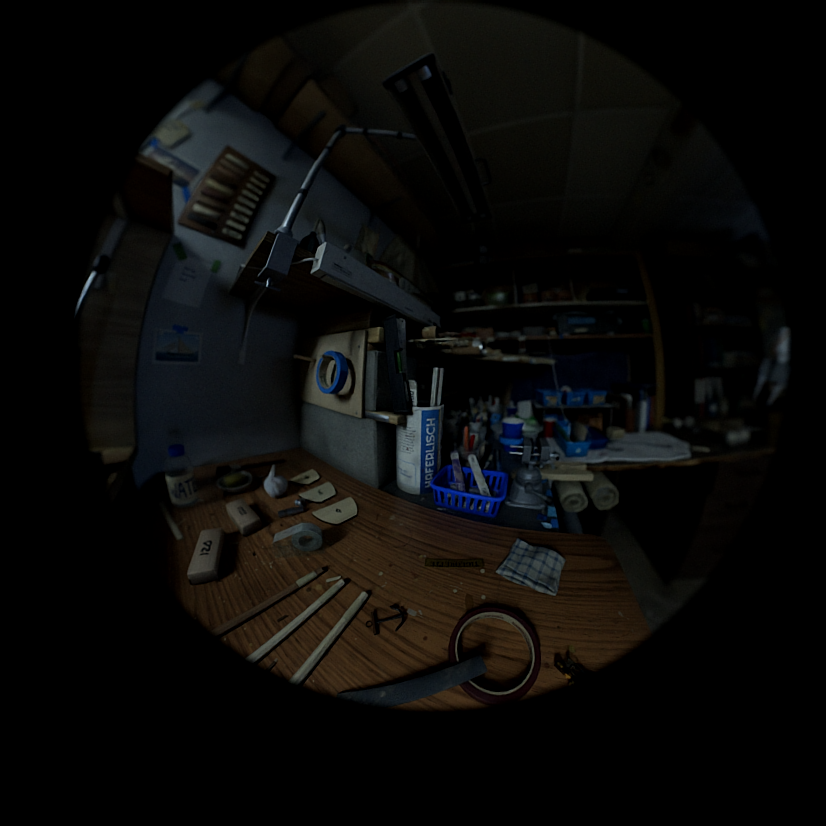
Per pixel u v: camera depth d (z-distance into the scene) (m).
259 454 0.415
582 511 0.652
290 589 0.099
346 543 0.205
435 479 0.375
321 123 0.358
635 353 0.979
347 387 0.438
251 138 0.266
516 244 1.569
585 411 1.088
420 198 0.976
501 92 0.389
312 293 0.424
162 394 0.199
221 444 0.317
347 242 0.768
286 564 0.134
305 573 0.131
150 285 0.159
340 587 0.123
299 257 0.265
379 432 0.418
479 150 0.729
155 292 0.179
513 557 0.173
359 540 0.217
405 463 0.405
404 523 0.276
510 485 0.403
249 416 0.409
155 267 0.162
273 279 0.247
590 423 0.851
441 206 1.227
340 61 0.241
